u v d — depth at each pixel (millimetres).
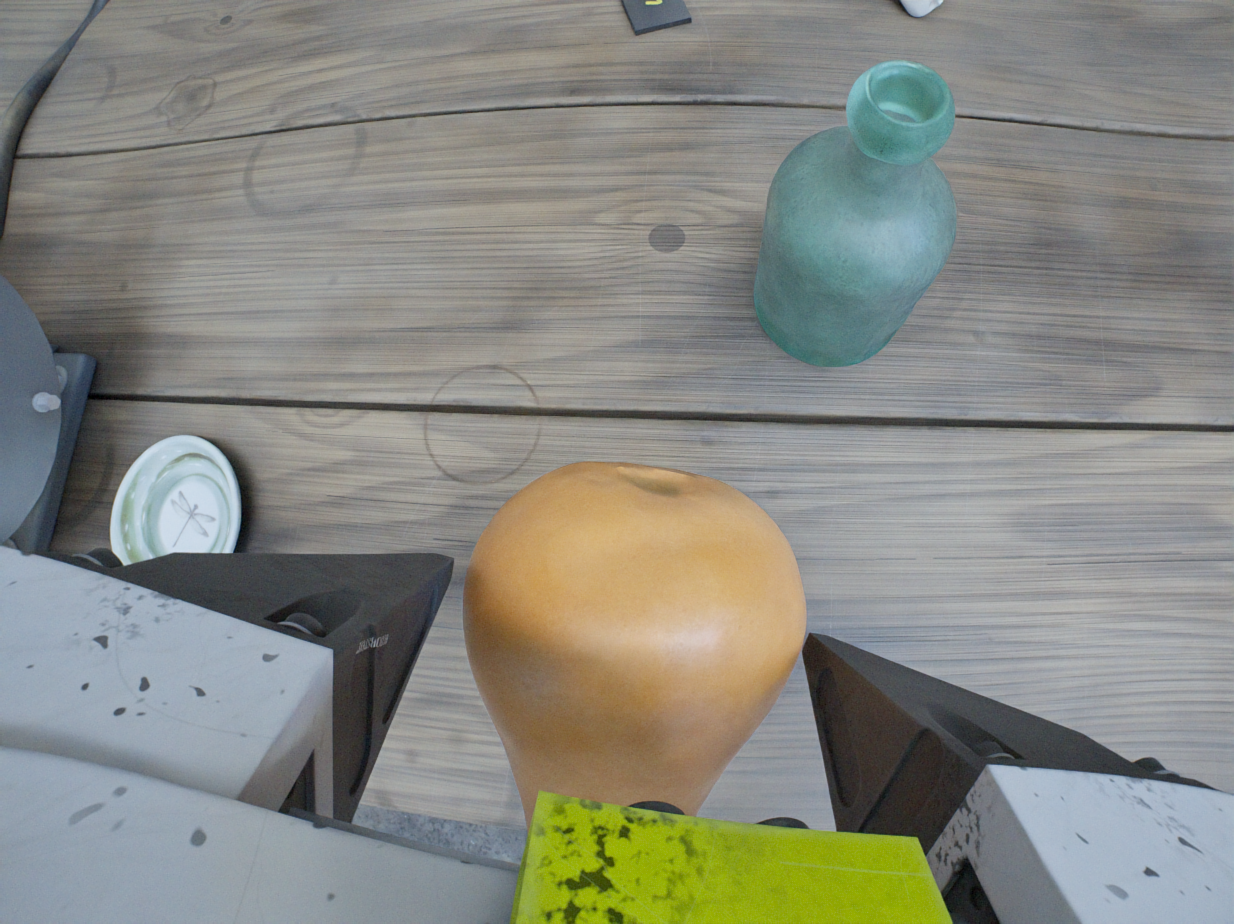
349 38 448
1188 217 357
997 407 334
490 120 411
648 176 389
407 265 385
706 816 289
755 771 294
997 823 61
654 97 407
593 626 100
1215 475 312
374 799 301
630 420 348
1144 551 305
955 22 410
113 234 418
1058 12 408
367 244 392
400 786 302
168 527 341
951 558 314
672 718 100
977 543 315
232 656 56
